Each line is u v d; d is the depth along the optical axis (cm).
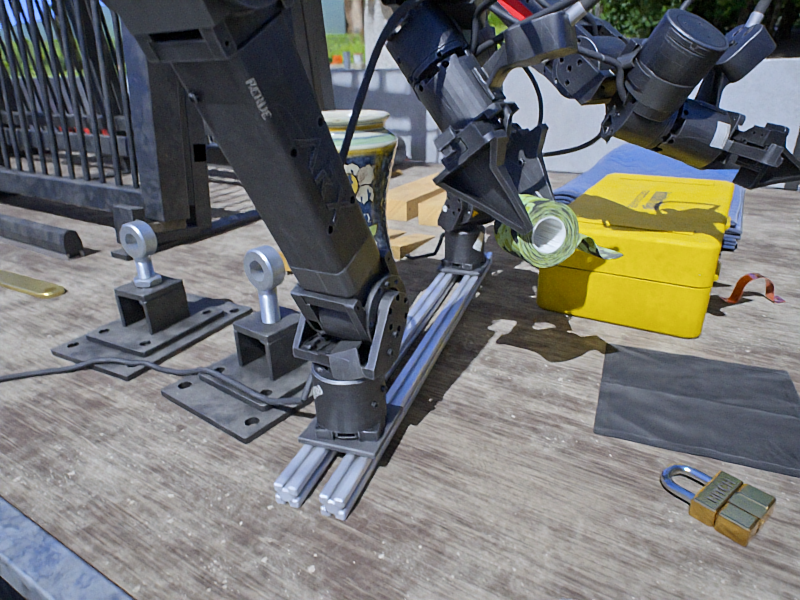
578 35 53.9
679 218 69.4
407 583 35.0
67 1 155.1
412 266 90.2
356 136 59.2
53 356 64.3
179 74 28.3
